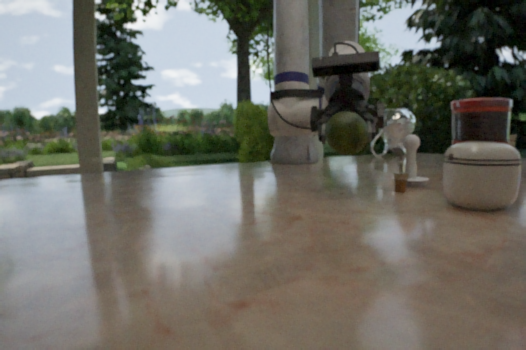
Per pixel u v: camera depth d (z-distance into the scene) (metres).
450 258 0.242
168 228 0.354
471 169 0.379
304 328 0.161
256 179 0.757
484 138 0.668
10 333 0.149
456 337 0.143
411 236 0.302
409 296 0.188
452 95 3.792
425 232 0.313
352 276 0.221
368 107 0.577
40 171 5.755
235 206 0.461
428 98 3.730
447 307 0.172
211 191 0.599
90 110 1.661
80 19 1.581
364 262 0.245
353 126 0.476
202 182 0.728
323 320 0.168
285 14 0.801
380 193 0.534
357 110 0.561
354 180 0.698
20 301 0.185
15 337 0.146
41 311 0.175
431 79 3.809
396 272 0.224
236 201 0.497
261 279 0.220
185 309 0.182
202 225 0.363
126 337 0.154
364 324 0.162
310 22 2.238
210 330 0.161
